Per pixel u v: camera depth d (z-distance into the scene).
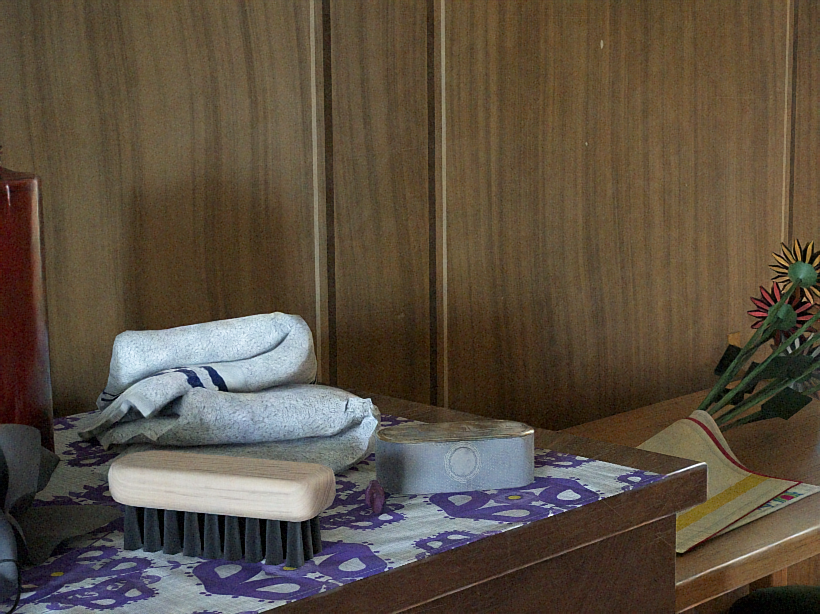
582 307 1.508
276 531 0.802
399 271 1.341
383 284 1.331
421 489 0.917
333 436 0.980
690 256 1.613
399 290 1.344
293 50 1.239
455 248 1.384
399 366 1.353
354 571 0.795
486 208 1.405
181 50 1.169
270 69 1.226
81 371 1.140
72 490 0.934
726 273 1.659
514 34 1.405
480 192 1.397
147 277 1.170
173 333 1.019
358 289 1.312
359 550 0.825
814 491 1.274
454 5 1.352
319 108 1.263
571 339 1.502
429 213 1.358
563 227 1.477
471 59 1.372
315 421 0.961
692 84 1.585
